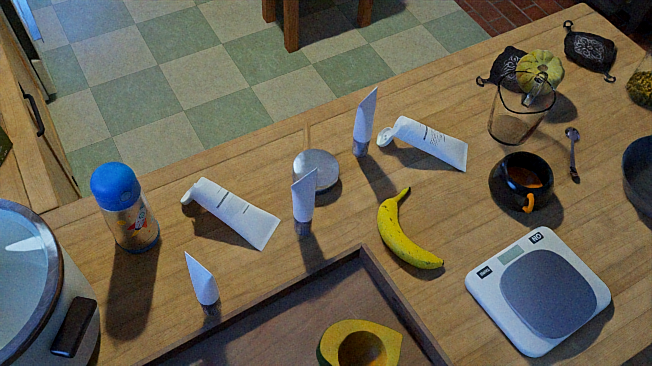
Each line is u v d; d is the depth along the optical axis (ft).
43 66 7.126
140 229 2.949
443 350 2.733
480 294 3.011
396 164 3.562
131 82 7.907
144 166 7.102
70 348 2.330
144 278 3.050
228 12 8.843
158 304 2.970
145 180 3.410
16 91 3.770
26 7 7.598
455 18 9.000
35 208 3.267
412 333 2.917
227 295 3.015
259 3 8.999
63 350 2.324
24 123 3.619
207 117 7.604
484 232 3.307
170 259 3.120
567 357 2.904
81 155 7.156
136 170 7.062
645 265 3.229
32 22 7.435
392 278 3.113
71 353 2.325
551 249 3.186
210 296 2.727
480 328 2.972
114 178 2.663
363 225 3.298
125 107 7.642
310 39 8.572
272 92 7.916
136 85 7.879
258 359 2.806
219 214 3.140
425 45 8.607
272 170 3.494
